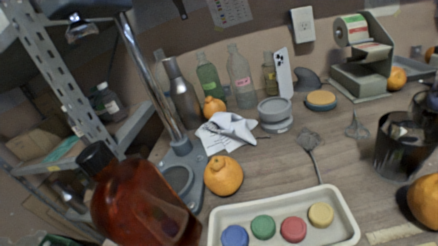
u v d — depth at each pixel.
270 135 0.410
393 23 0.473
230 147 0.408
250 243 0.215
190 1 0.510
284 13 0.511
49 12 0.152
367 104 0.382
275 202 0.242
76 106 0.322
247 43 0.579
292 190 0.270
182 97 0.481
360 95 0.398
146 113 0.589
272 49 0.582
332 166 0.280
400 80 0.352
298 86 0.548
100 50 0.610
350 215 0.181
